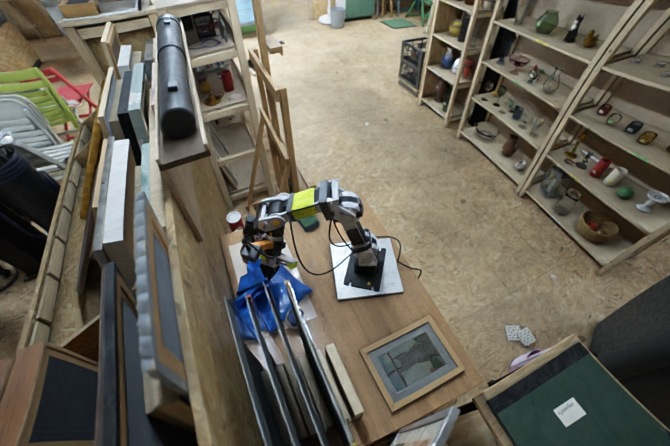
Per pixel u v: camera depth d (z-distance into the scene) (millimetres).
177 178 696
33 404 501
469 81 2850
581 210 2274
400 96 3569
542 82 2156
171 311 464
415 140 3016
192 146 622
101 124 873
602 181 1942
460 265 2120
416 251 2206
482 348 1751
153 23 1365
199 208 982
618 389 901
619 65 1609
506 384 949
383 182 2650
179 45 841
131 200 771
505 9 2353
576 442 819
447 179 2660
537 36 1926
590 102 1997
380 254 1150
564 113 1901
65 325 886
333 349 833
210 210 1264
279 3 6493
